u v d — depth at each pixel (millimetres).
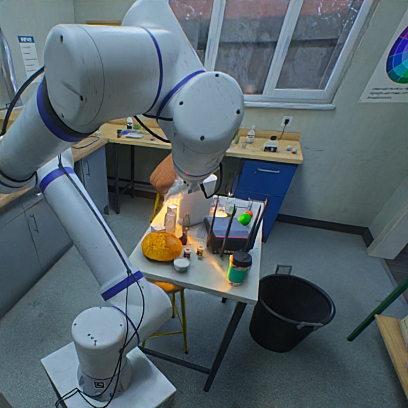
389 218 2694
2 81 2190
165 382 930
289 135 2731
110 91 337
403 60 2213
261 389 1723
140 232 3123
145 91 375
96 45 311
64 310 2225
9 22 2140
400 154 2558
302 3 2228
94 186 2895
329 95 2490
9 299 2086
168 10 395
